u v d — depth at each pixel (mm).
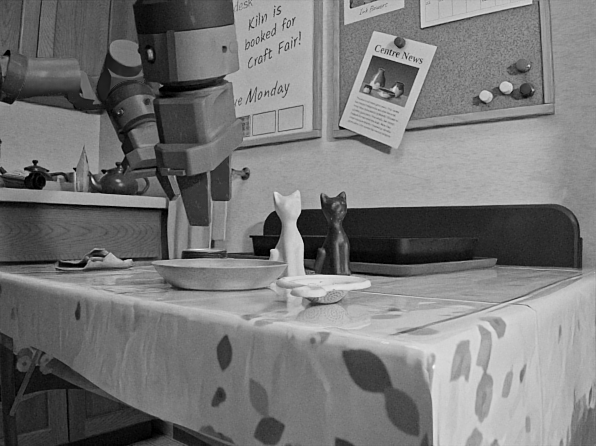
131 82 867
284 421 330
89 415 1636
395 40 1294
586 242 1038
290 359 329
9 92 767
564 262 992
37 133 2086
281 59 1575
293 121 1540
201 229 1701
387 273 707
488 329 341
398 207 1244
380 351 288
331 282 462
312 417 316
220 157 474
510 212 1068
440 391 278
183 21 410
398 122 1306
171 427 1937
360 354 296
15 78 762
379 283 613
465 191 1214
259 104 1632
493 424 345
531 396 414
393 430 280
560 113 1073
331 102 1471
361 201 1402
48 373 850
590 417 656
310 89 1500
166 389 412
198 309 397
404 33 1303
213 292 507
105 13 1984
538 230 1029
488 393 337
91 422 1632
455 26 1213
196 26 414
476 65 1180
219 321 374
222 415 369
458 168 1225
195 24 414
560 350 496
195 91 446
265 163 1633
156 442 1875
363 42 1383
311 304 433
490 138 1175
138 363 439
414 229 1212
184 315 401
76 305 515
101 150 2293
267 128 1607
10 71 753
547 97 1071
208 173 477
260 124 1627
